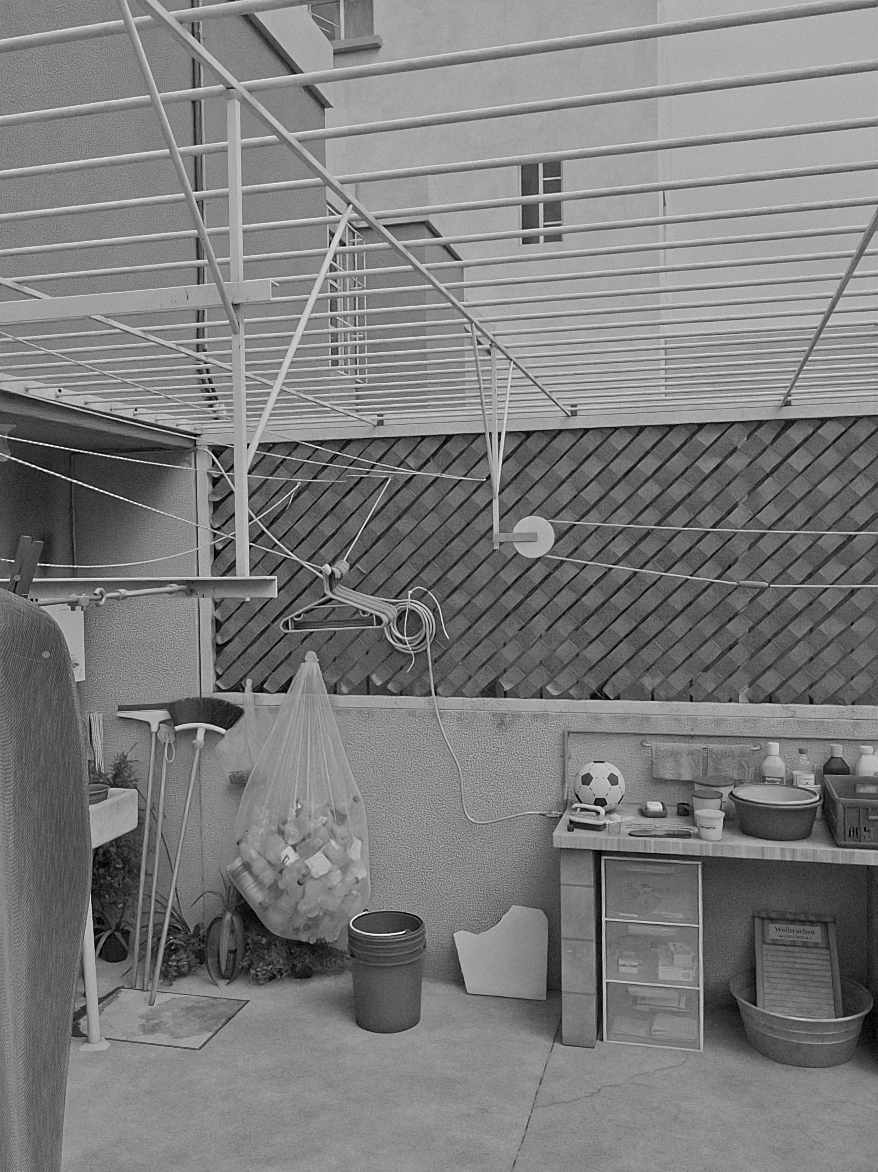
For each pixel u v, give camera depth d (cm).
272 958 441.7
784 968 395.0
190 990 438.7
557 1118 335.2
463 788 441.8
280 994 433.4
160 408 441.1
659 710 420.6
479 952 433.5
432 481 451.5
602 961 385.8
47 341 365.8
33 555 92.9
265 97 549.3
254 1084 359.7
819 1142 319.4
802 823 364.0
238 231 124.3
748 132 144.2
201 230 115.9
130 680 480.6
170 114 451.3
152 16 107.0
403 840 449.3
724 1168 306.7
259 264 540.2
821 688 406.3
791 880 409.2
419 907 448.4
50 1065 98.4
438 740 444.0
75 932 99.7
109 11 405.6
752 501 410.7
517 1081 359.0
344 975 452.0
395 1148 319.6
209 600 469.8
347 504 453.8
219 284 120.3
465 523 440.9
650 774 421.8
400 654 449.9
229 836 470.2
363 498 452.5
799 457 406.2
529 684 435.5
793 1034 363.3
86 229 389.4
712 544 414.9
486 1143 321.6
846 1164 307.8
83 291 387.2
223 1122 335.8
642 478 421.3
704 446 414.6
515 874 437.3
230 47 509.1
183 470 470.5
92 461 482.1
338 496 455.2
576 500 428.4
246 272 524.8
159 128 442.1
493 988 428.1
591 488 427.2
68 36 114.1
